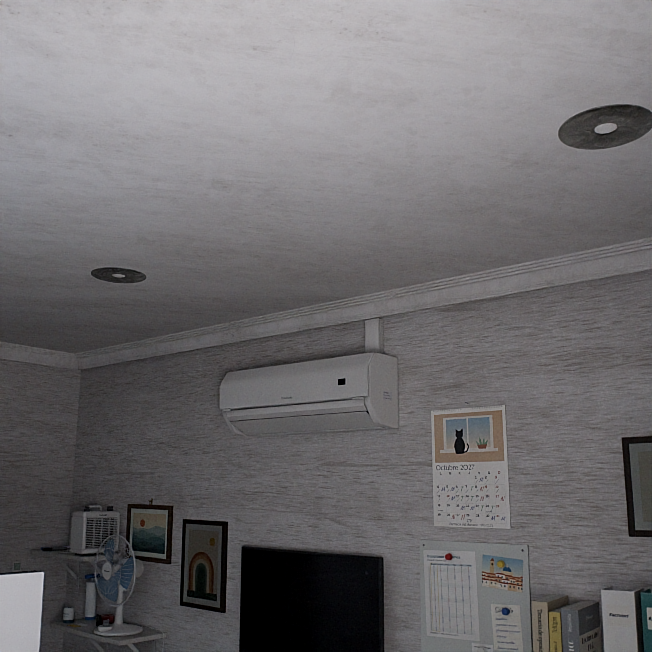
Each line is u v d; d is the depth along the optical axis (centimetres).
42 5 109.8
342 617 264.4
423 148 158.1
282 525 302.9
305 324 306.4
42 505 394.0
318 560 276.2
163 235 214.2
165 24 115.0
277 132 151.2
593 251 224.1
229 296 283.5
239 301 291.1
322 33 117.5
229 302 292.8
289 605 281.4
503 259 235.5
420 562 256.6
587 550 220.8
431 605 250.6
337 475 289.0
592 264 229.3
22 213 196.4
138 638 324.1
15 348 384.8
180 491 348.7
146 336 360.7
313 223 204.1
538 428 238.4
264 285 267.7
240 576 313.3
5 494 378.5
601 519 219.8
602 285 232.9
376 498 275.0
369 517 275.5
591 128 147.2
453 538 251.2
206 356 353.7
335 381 271.2
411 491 265.6
